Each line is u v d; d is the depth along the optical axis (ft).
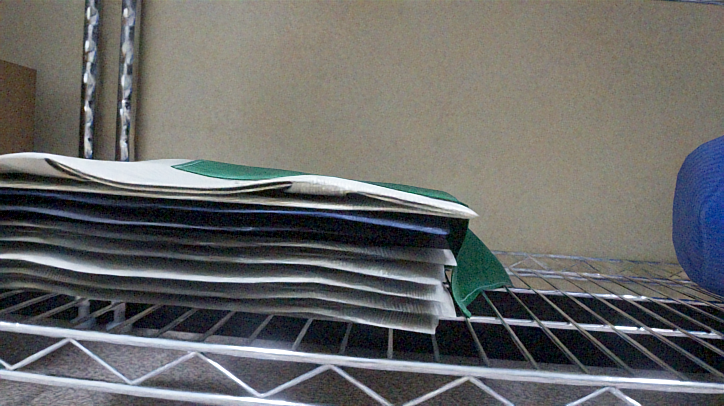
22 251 1.068
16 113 2.047
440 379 2.066
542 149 2.273
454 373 0.856
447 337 2.340
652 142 2.238
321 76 2.318
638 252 2.272
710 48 2.196
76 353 2.063
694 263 1.644
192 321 2.417
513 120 2.273
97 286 1.007
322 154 2.339
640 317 2.276
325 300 1.085
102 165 1.100
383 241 1.076
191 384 1.862
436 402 1.851
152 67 2.367
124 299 1.046
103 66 2.382
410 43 2.282
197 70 2.354
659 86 2.221
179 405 1.693
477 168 2.297
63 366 1.925
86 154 2.319
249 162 2.364
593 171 2.264
